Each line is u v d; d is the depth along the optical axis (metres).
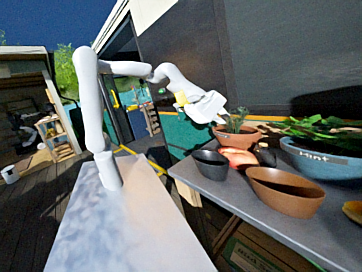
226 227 0.559
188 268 0.233
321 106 0.348
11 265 0.720
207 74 0.563
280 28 0.359
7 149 3.180
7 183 1.599
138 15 0.765
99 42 1.322
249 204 0.261
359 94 0.300
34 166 1.966
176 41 0.626
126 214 0.363
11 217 1.063
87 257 0.283
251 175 0.280
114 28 1.013
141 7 0.726
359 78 0.293
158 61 0.764
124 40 1.279
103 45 1.286
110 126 2.063
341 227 0.199
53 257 0.298
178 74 0.388
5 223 1.012
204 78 0.579
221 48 0.485
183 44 0.603
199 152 0.392
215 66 0.526
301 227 0.209
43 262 0.695
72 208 0.426
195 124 0.707
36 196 1.254
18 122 2.661
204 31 0.514
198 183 0.340
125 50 1.796
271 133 0.405
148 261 0.255
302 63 0.349
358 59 0.287
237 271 0.381
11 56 1.530
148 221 0.331
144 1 0.695
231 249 0.426
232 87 0.501
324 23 0.304
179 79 0.385
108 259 0.272
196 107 0.346
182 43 0.605
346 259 0.169
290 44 0.355
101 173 0.467
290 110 0.399
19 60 1.669
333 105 0.332
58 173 1.597
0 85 2.652
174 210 0.344
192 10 0.522
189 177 0.367
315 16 0.310
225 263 0.447
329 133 0.273
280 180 0.261
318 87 0.342
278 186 0.265
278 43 0.371
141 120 2.136
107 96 1.843
